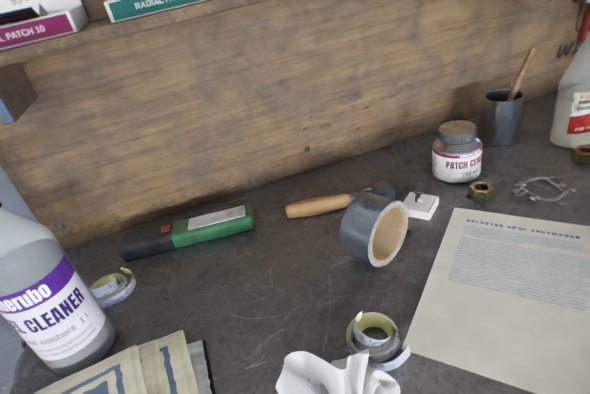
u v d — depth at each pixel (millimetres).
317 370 402
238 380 453
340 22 698
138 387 438
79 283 483
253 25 659
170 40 633
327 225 661
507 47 824
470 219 606
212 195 785
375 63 754
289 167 806
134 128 680
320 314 510
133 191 733
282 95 730
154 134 695
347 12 694
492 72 842
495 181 677
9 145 636
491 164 722
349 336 462
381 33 730
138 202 746
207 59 662
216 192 784
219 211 700
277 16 663
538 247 535
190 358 483
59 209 708
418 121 846
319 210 674
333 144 811
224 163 760
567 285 477
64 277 458
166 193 754
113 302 594
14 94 540
